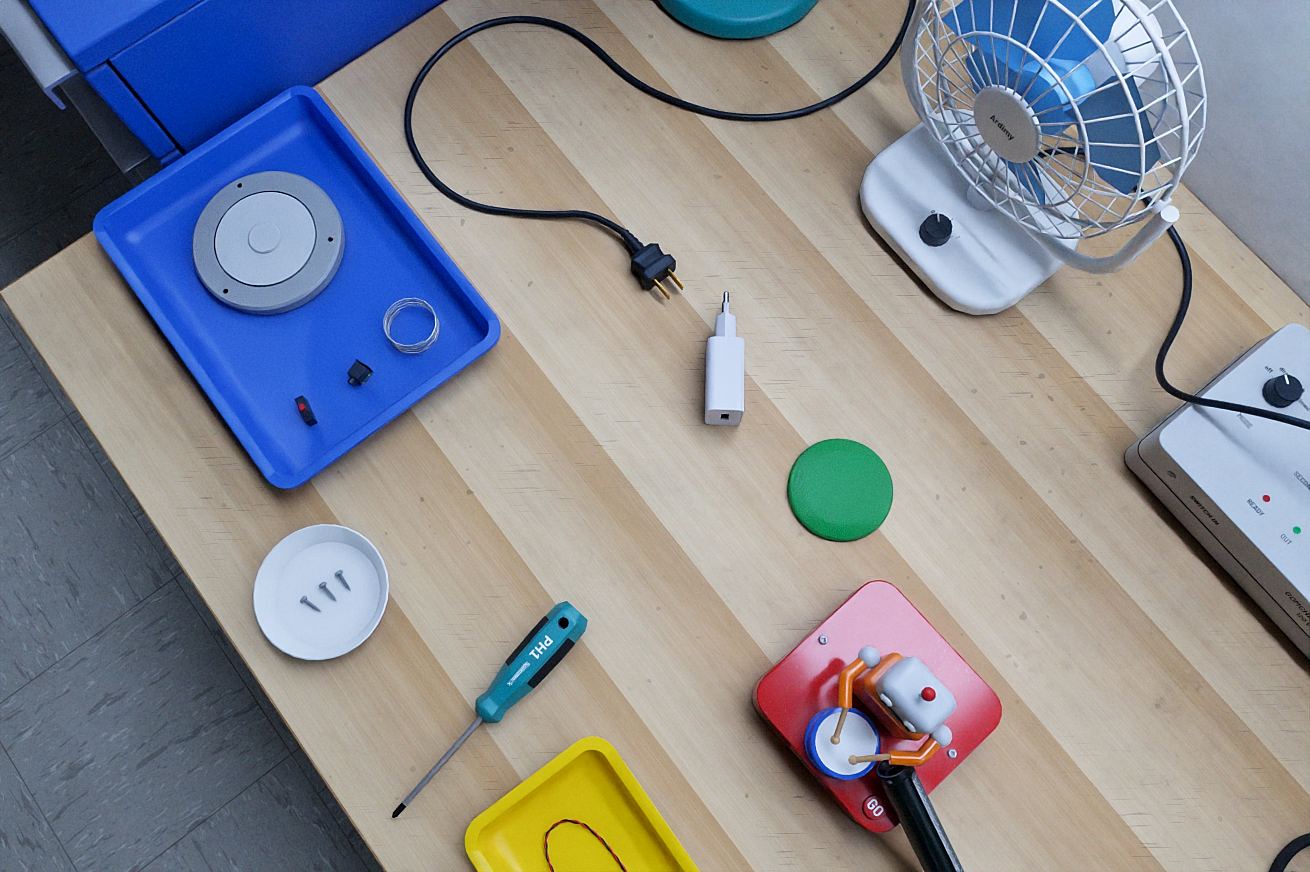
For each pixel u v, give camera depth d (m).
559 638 0.668
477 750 0.674
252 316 0.751
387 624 0.695
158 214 0.769
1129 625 0.693
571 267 0.763
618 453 0.726
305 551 0.706
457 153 0.789
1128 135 0.592
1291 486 0.661
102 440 0.730
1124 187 0.641
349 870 1.363
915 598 0.698
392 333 0.747
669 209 0.775
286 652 0.673
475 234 0.771
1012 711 0.678
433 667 0.688
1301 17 0.619
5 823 1.380
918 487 0.718
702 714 0.679
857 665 0.594
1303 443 0.669
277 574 0.699
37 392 1.540
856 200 0.777
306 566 0.703
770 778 0.668
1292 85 0.652
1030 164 0.671
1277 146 0.690
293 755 1.401
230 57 0.737
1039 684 0.683
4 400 1.536
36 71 0.678
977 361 0.743
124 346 0.749
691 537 0.710
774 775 0.669
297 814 1.381
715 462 0.724
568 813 0.660
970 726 0.641
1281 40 0.639
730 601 0.698
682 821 0.662
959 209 0.750
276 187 0.761
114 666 1.434
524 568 0.705
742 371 0.703
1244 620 0.693
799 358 0.744
